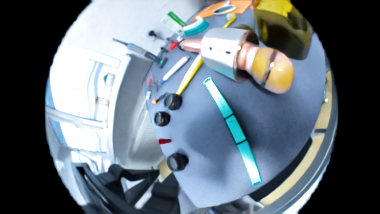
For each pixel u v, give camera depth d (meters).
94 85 0.389
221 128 0.135
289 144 0.056
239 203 0.428
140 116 0.598
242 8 0.107
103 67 0.376
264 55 0.051
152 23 0.278
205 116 0.159
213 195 0.108
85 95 0.348
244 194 0.075
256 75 0.072
